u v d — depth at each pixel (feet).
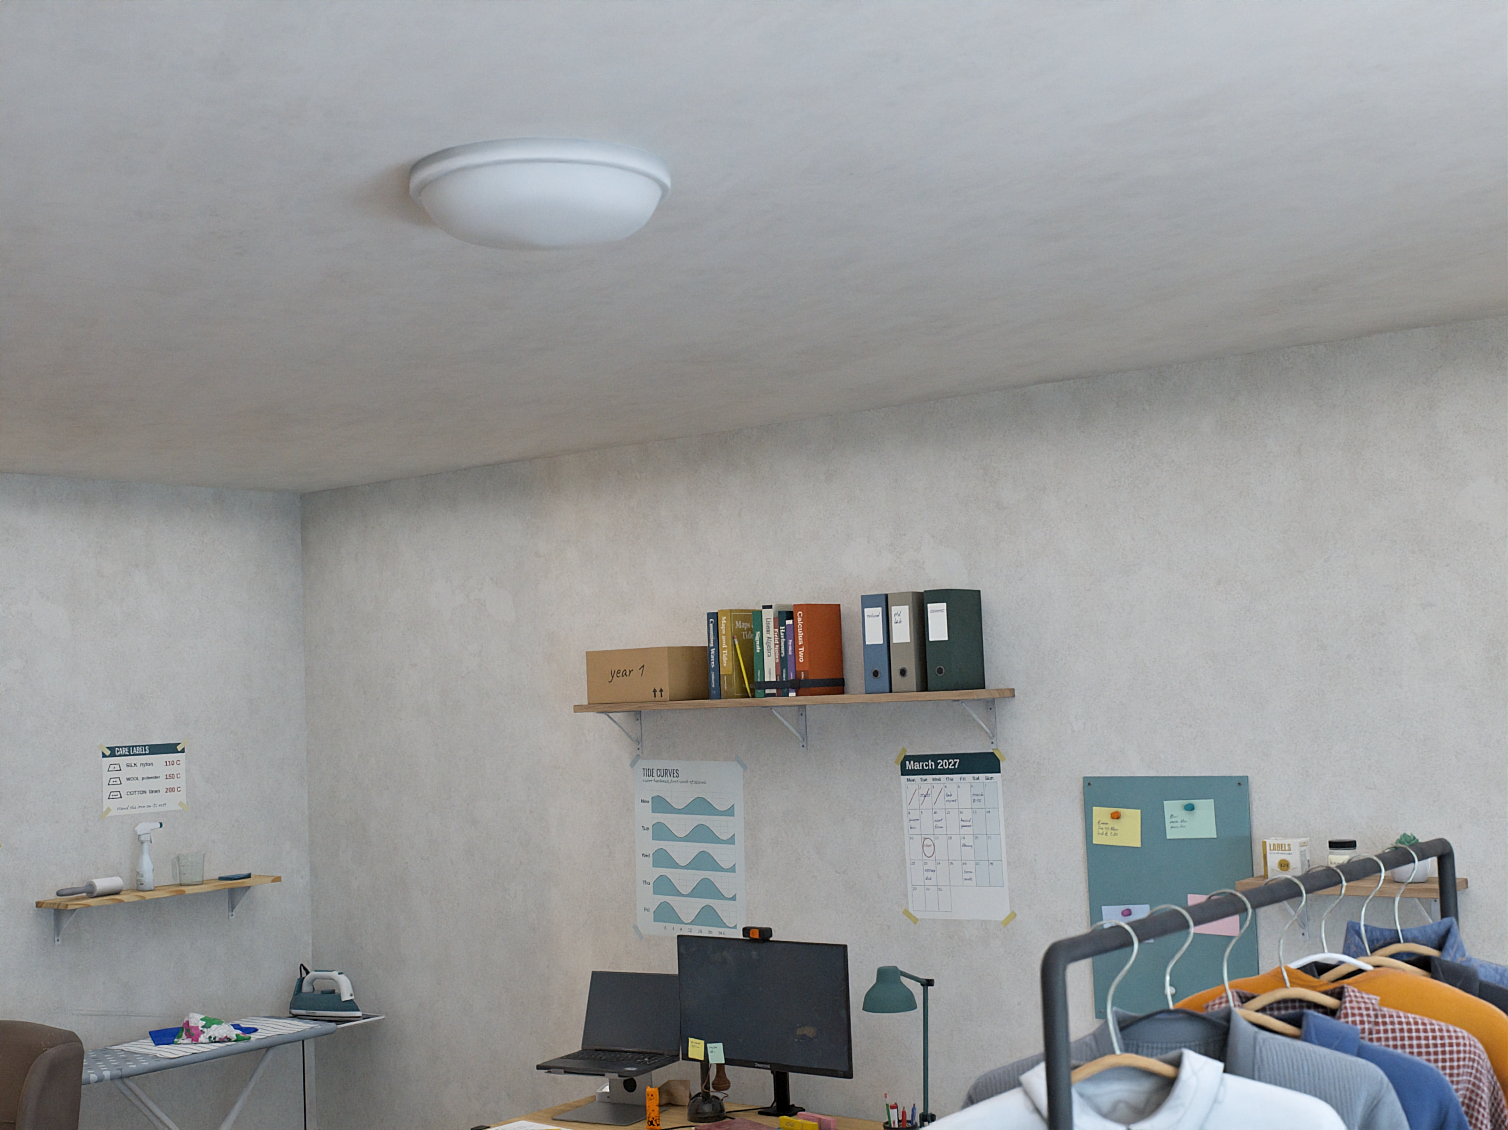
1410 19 7.026
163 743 19.464
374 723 20.238
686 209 9.359
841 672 16.421
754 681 16.373
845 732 16.497
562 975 18.473
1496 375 13.205
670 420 16.604
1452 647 13.341
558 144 8.061
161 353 12.541
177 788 19.553
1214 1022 6.514
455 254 10.102
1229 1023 6.543
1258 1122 6.120
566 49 6.973
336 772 20.594
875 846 16.275
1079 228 10.097
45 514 18.588
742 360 13.724
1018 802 15.433
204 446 17.027
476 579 19.346
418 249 9.956
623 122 7.892
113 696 19.042
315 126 7.773
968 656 15.367
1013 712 15.483
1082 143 8.485
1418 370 13.537
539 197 8.162
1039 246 10.481
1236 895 6.975
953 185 9.114
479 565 19.324
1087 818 15.004
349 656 20.513
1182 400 14.643
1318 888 7.564
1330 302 12.448
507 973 18.931
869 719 16.347
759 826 17.046
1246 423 14.319
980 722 15.426
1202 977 14.378
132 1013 18.954
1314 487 13.983
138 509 19.429
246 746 20.278
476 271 10.523
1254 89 7.798
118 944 18.885
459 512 19.524
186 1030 18.465
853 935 16.391
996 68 7.393
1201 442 14.538
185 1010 19.443
